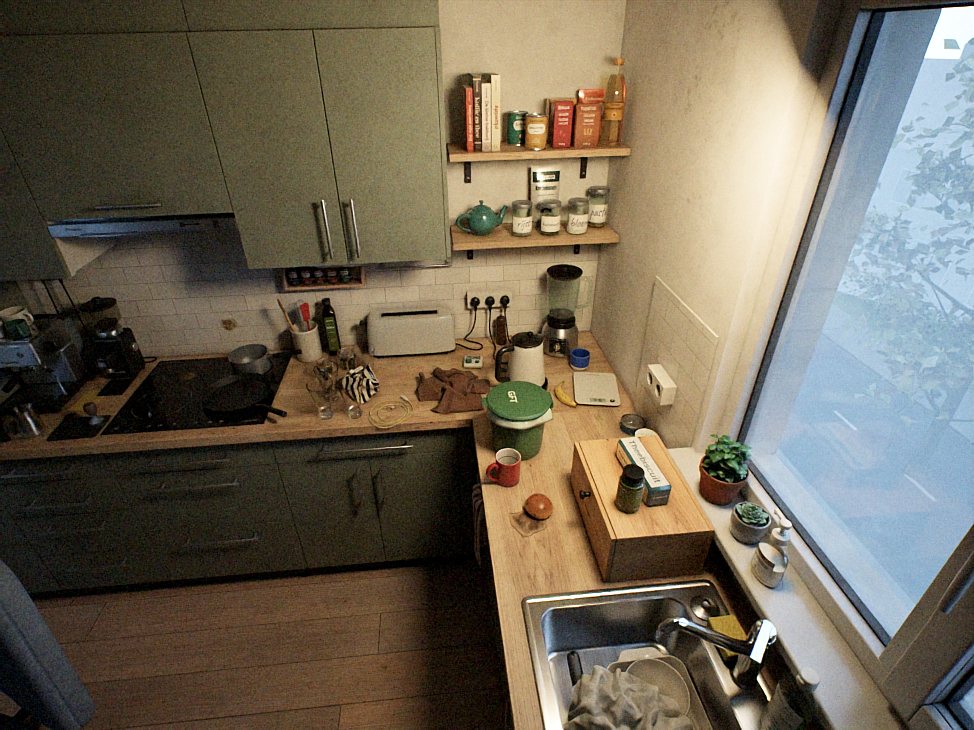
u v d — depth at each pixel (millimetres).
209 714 1934
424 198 1761
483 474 1682
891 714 927
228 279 2196
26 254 1738
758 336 1260
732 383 1384
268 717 1921
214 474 2009
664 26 1544
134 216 1706
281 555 2281
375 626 2213
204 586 2391
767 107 1103
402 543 2312
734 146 1231
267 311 2288
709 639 1019
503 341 2375
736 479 1311
